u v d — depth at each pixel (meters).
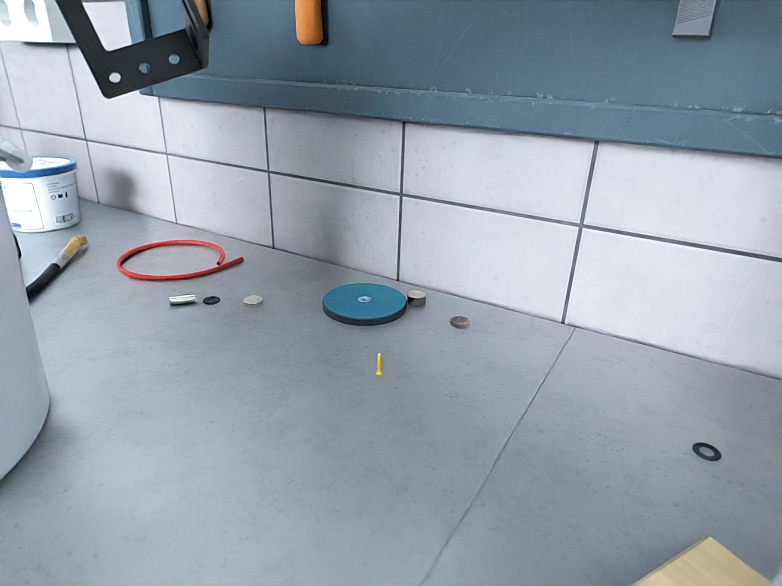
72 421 0.375
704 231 0.459
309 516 0.305
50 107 0.895
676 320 0.497
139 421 0.377
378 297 0.558
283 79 0.611
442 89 0.519
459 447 0.362
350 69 0.563
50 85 0.873
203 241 0.712
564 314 0.552
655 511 0.316
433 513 0.309
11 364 0.322
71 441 0.356
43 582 0.263
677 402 0.417
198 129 0.733
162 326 0.505
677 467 0.350
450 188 0.569
